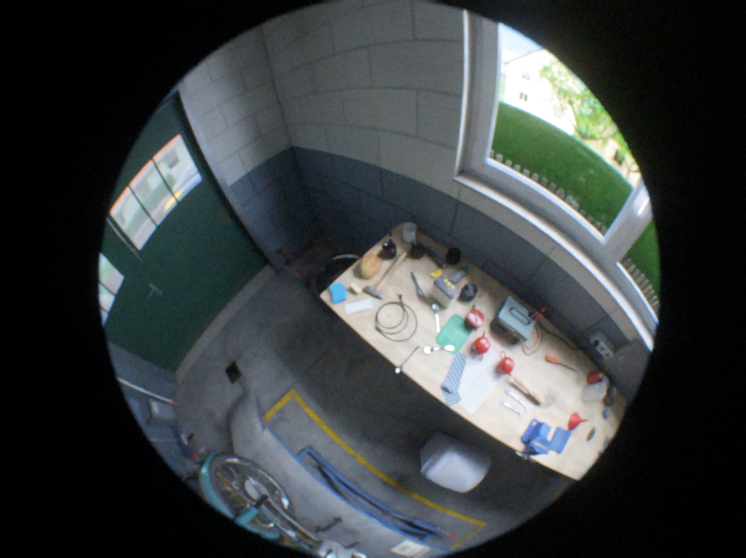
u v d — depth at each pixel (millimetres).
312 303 2066
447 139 675
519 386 723
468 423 1334
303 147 1439
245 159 1260
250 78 733
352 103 801
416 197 1067
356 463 1221
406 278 1087
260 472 733
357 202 1526
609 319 481
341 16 290
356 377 1655
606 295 466
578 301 633
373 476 1142
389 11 228
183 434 1092
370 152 1032
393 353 889
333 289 1054
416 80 517
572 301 667
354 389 1599
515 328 768
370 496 994
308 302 2075
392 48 416
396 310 998
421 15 212
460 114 540
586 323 631
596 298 526
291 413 1478
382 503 947
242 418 1186
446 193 904
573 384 635
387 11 230
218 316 2048
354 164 1207
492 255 948
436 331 925
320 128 1118
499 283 1023
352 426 1419
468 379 788
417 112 655
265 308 2070
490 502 777
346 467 1197
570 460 366
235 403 1485
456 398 747
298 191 1936
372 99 718
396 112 714
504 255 885
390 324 963
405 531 715
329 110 933
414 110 653
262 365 1728
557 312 786
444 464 742
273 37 459
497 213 764
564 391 634
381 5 201
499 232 823
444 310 976
